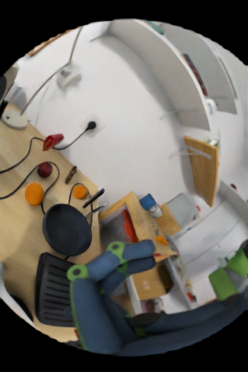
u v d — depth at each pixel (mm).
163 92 302
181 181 678
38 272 67
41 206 167
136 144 448
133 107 337
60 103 239
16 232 81
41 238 127
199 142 368
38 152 230
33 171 187
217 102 263
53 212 175
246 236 444
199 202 980
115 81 243
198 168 531
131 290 815
